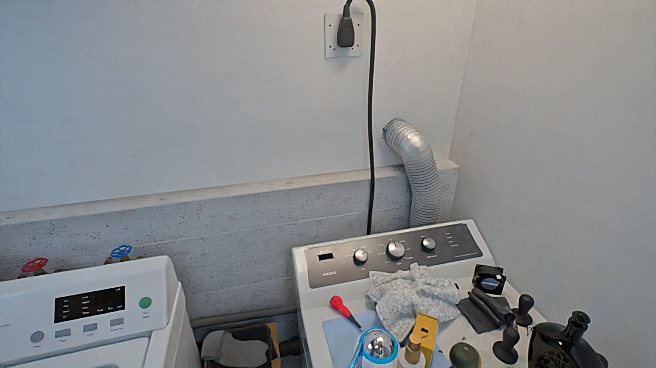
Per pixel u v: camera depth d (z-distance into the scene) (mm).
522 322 911
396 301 863
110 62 902
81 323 833
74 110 933
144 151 1029
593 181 770
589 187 781
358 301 996
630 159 692
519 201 991
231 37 943
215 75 978
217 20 916
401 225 1320
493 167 1081
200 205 1068
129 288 869
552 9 820
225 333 1150
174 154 1055
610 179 734
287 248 1233
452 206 1339
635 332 727
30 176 985
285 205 1146
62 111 928
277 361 1155
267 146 1118
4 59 848
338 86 1083
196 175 1104
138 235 1064
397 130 1136
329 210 1202
